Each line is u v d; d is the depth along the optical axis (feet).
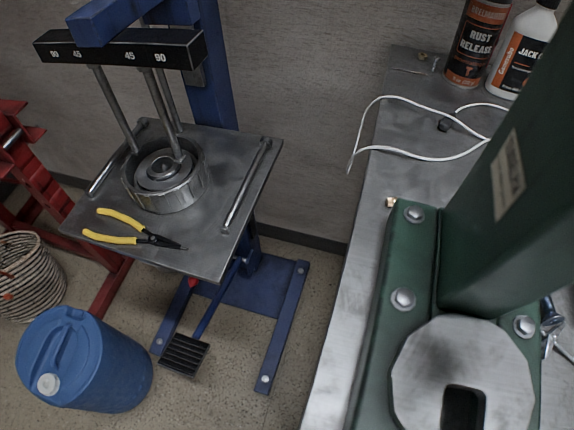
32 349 2.563
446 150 1.405
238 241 1.800
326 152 2.979
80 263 4.434
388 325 0.850
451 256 0.835
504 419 0.658
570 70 0.407
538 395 0.717
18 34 2.699
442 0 1.652
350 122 2.620
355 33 1.996
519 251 0.506
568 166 0.390
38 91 3.382
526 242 0.481
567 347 0.910
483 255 0.629
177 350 2.831
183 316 4.005
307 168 3.233
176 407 3.404
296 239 4.426
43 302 3.871
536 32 1.288
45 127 3.985
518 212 0.518
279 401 3.441
